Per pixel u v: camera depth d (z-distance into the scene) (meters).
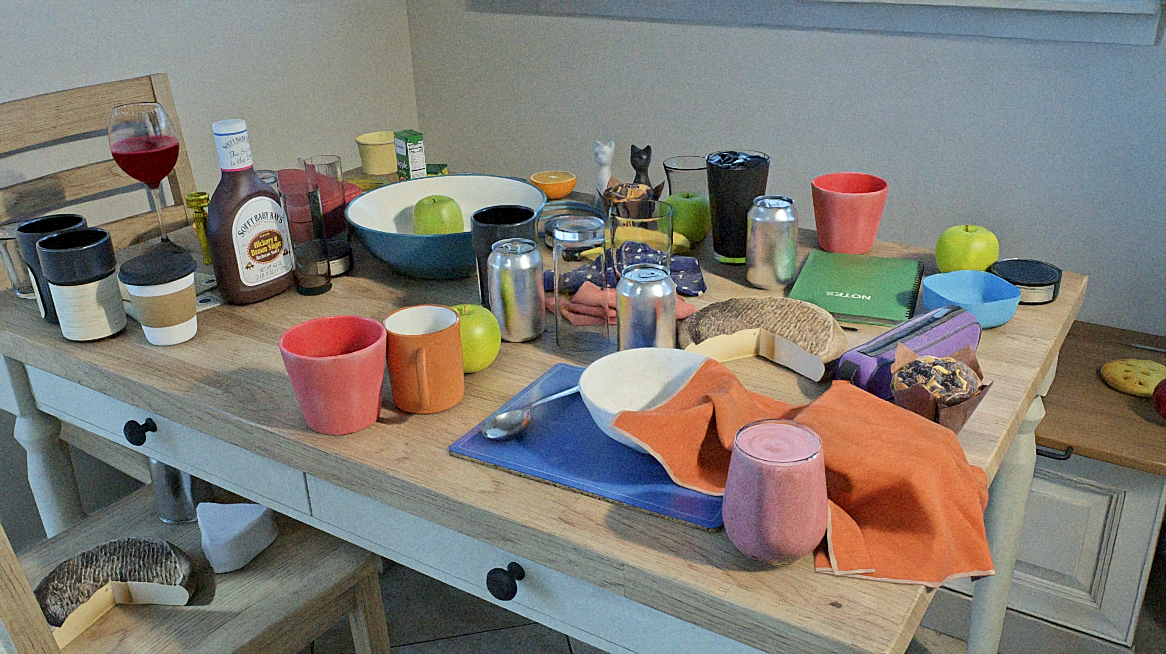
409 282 1.433
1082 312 1.948
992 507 1.505
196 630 1.241
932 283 1.279
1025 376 1.122
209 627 1.245
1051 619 1.721
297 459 1.061
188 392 1.152
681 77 2.229
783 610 0.789
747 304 1.235
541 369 1.175
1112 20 1.732
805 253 1.487
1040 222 1.929
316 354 1.093
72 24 1.872
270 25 2.241
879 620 0.775
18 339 1.310
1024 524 1.688
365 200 1.529
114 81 1.867
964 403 0.963
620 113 2.348
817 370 1.119
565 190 1.735
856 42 1.995
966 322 1.129
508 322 1.223
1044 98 1.847
